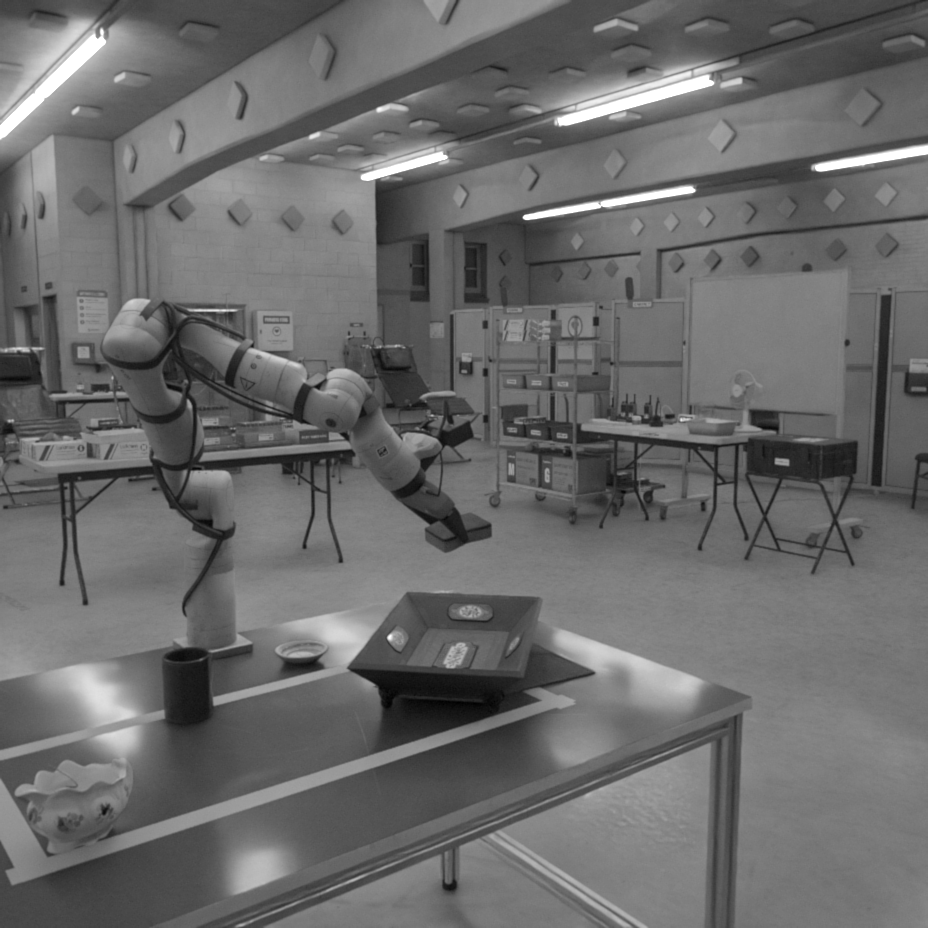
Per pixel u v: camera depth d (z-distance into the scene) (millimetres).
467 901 2191
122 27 8288
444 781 1237
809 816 2572
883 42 8720
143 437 4810
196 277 13835
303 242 14820
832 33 8541
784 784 2760
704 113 11452
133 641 4118
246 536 6344
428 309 21123
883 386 7812
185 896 980
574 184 13381
